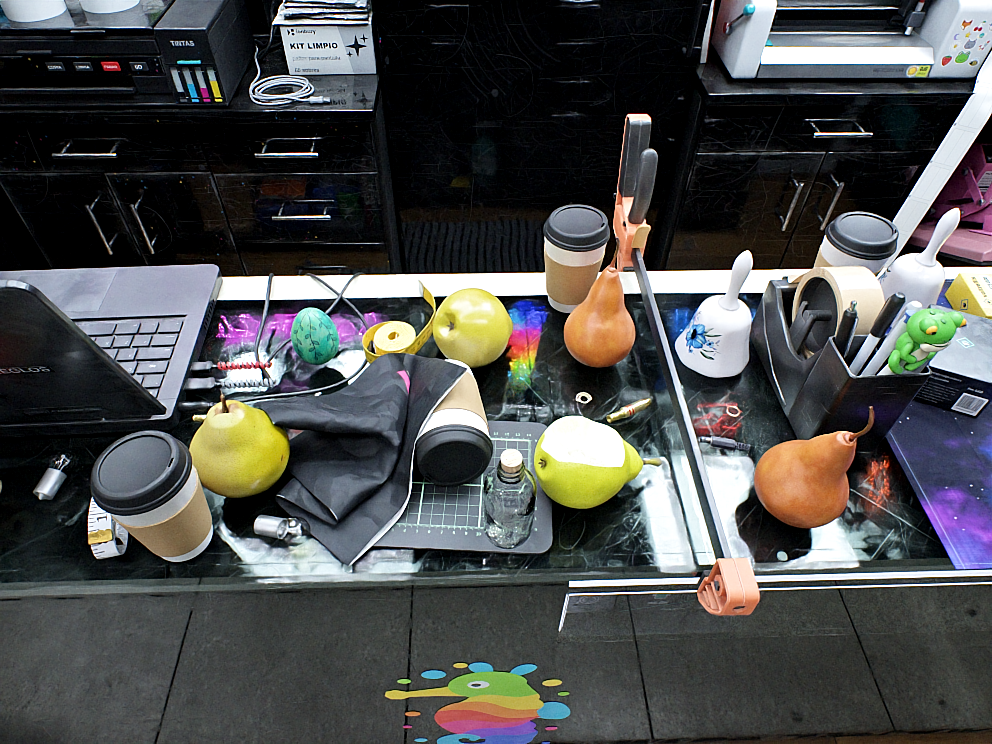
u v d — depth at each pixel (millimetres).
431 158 1528
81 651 632
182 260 1551
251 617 588
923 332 476
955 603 688
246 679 704
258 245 1527
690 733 922
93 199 1425
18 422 589
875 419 563
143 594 547
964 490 574
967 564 528
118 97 1262
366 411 571
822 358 561
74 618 577
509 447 599
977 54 1346
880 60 1356
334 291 734
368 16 1335
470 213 1641
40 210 1441
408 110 1442
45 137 1319
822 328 611
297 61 1364
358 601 570
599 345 628
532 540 537
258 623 598
